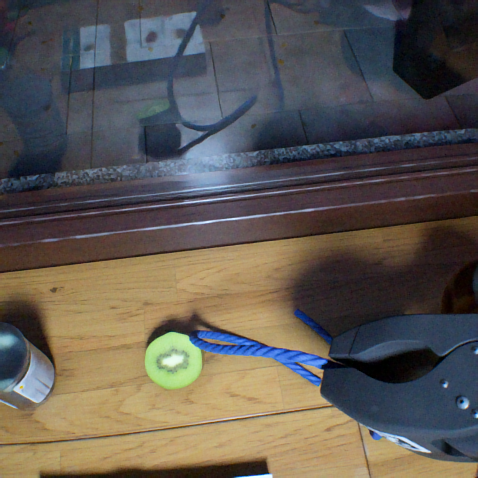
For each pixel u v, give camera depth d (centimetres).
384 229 54.7
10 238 48.5
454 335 23.8
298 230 53.2
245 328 48.8
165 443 43.2
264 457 42.5
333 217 51.7
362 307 49.8
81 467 42.2
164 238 50.9
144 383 46.1
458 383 22.3
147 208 49.6
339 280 51.4
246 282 51.5
